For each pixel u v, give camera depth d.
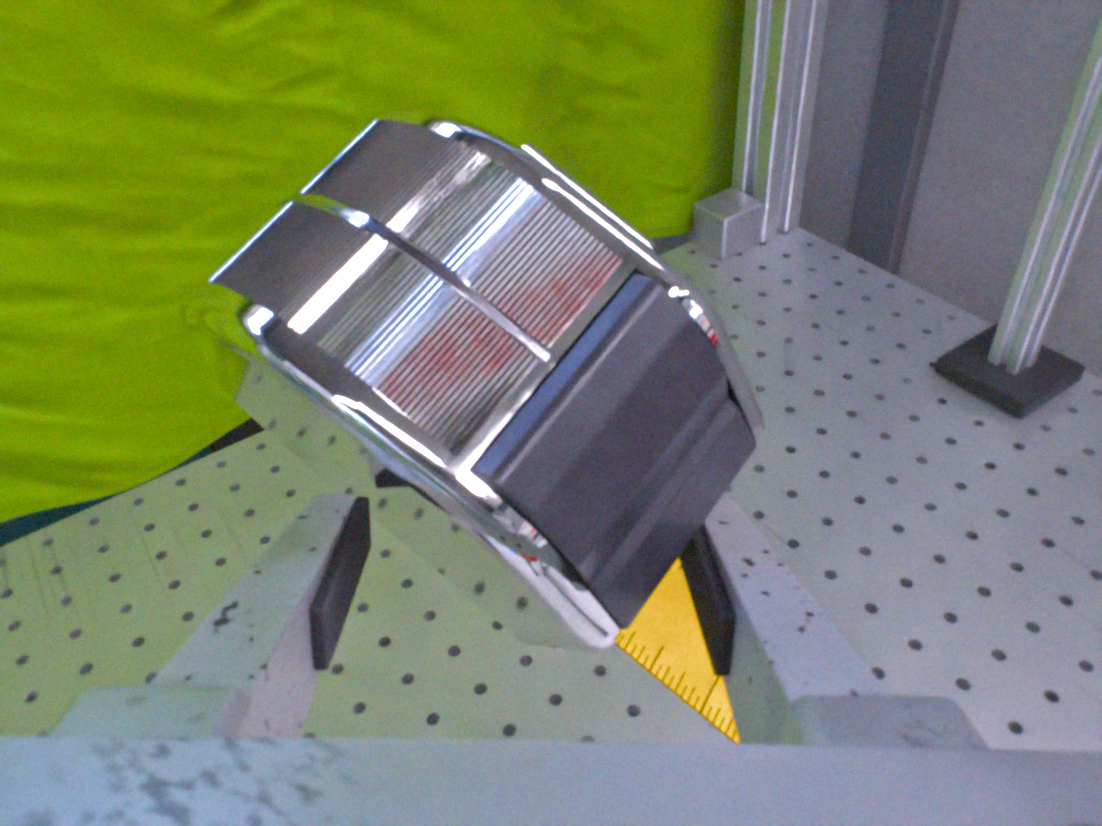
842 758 0.065
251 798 0.060
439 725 0.400
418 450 0.106
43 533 0.510
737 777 0.063
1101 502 0.470
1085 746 0.372
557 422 0.107
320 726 0.404
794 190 0.678
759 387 0.563
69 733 0.078
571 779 0.062
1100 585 0.431
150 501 0.523
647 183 0.679
